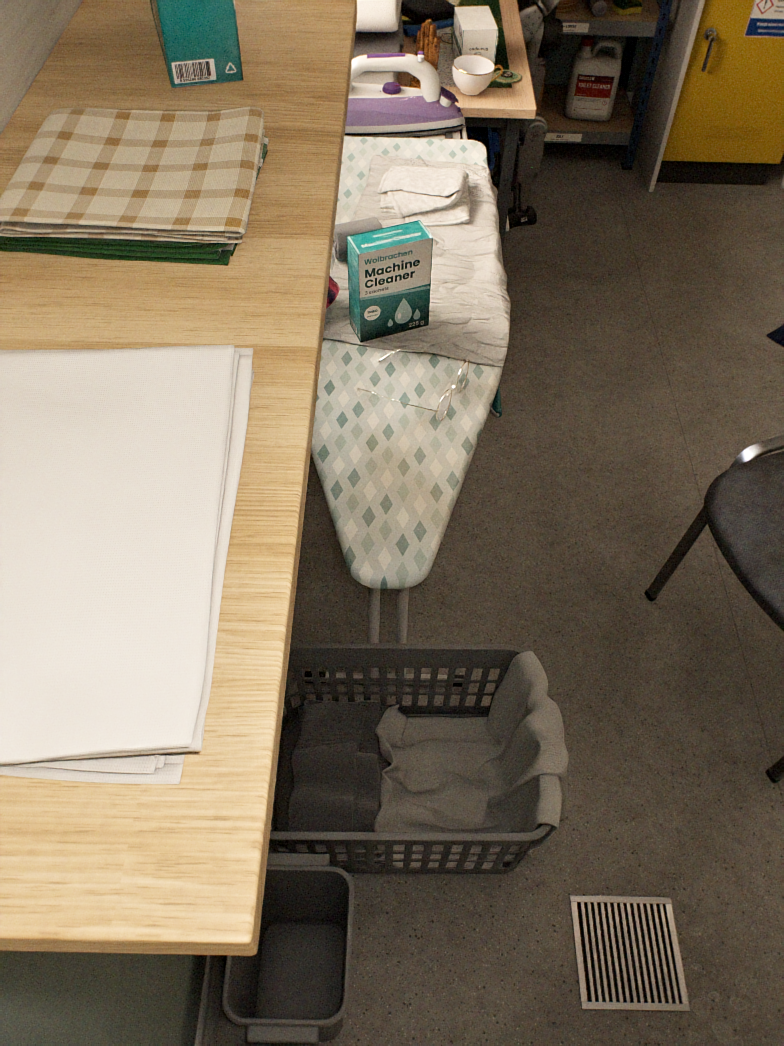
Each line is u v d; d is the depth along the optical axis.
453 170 1.666
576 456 2.489
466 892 1.728
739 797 1.862
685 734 1.952
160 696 0.345
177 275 0.552
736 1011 1.605
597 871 1.759
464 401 1.316
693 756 1.919
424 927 1.685
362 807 1.762
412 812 1.790
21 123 0.671
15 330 0.515
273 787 0.357
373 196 1.669
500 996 1.612
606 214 3.289
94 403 0.454
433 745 1.899
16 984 0.732
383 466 1.228
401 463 1.233
